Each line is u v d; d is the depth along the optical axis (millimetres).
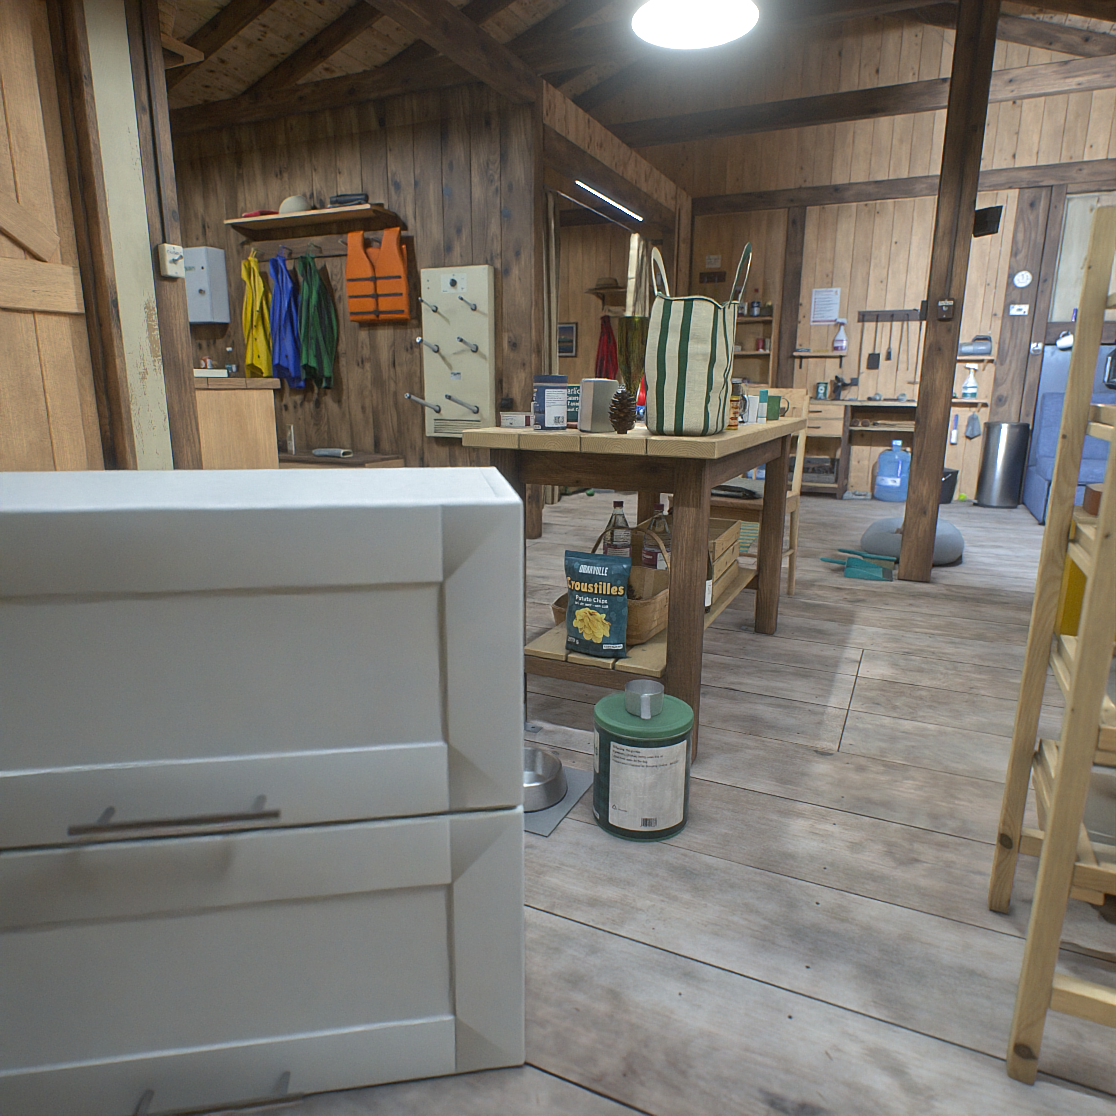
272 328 4793
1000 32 5402
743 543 4400
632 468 1756
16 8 1845
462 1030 994
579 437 1707
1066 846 927
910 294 6042
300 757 875
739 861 1472
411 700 888
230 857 888
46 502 808
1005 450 5682
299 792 884
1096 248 1092
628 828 1527
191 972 919
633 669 1847
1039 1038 986
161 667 832
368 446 4867
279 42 4925
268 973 936
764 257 6442
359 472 1101
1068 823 921
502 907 963
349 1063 977
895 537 3920
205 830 876
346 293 4703
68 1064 917
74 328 2047
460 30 3310
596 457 1788
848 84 5933
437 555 849
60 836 849
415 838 922
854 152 6008
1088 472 4906
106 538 787
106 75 1975
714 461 1813
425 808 915
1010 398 5906
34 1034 903
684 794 1550
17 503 800
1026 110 5502
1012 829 1297
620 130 5131
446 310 4348
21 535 773
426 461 4702
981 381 5957
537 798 1626
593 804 1608
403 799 908
